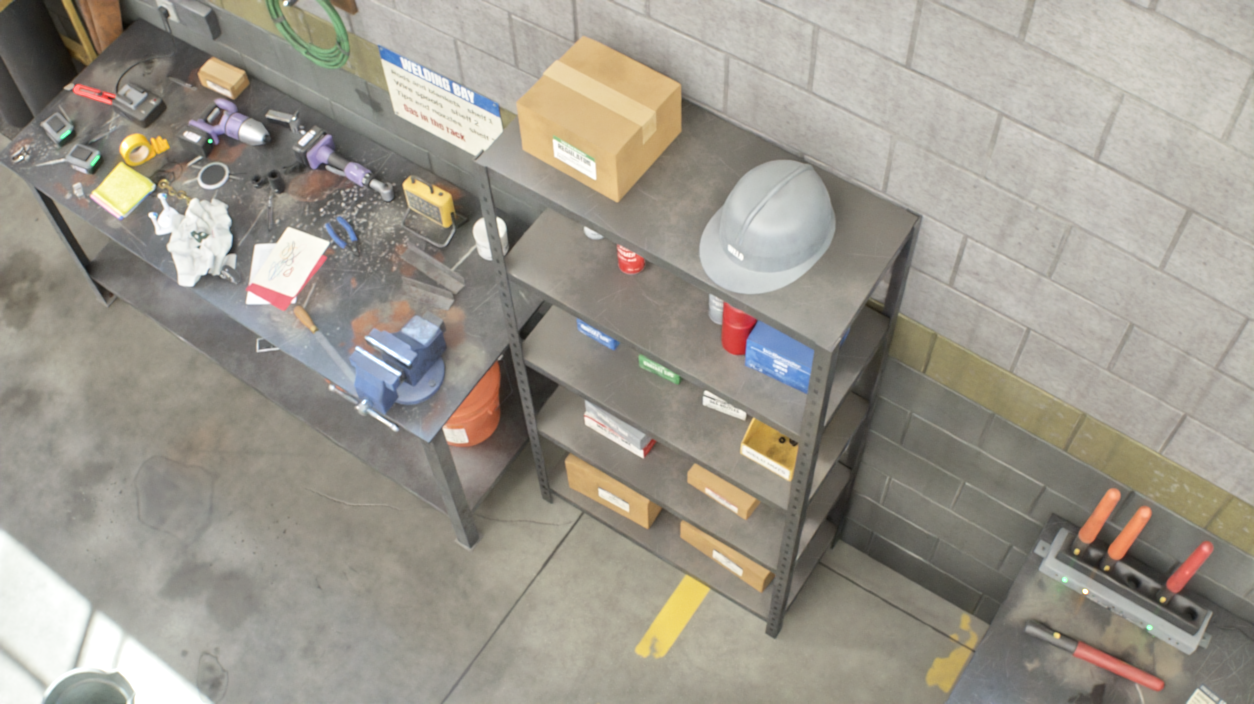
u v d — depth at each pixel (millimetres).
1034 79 2377
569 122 2819
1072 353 2935
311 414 4481
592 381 3654
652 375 3659
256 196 4066
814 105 2810
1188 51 2105
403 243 3963
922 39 2471
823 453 3533
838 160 2906
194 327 4663
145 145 4100
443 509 4302
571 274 3324
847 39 2598
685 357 3201
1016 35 2319
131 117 4207
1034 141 2500
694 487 3952
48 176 4139
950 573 4142
